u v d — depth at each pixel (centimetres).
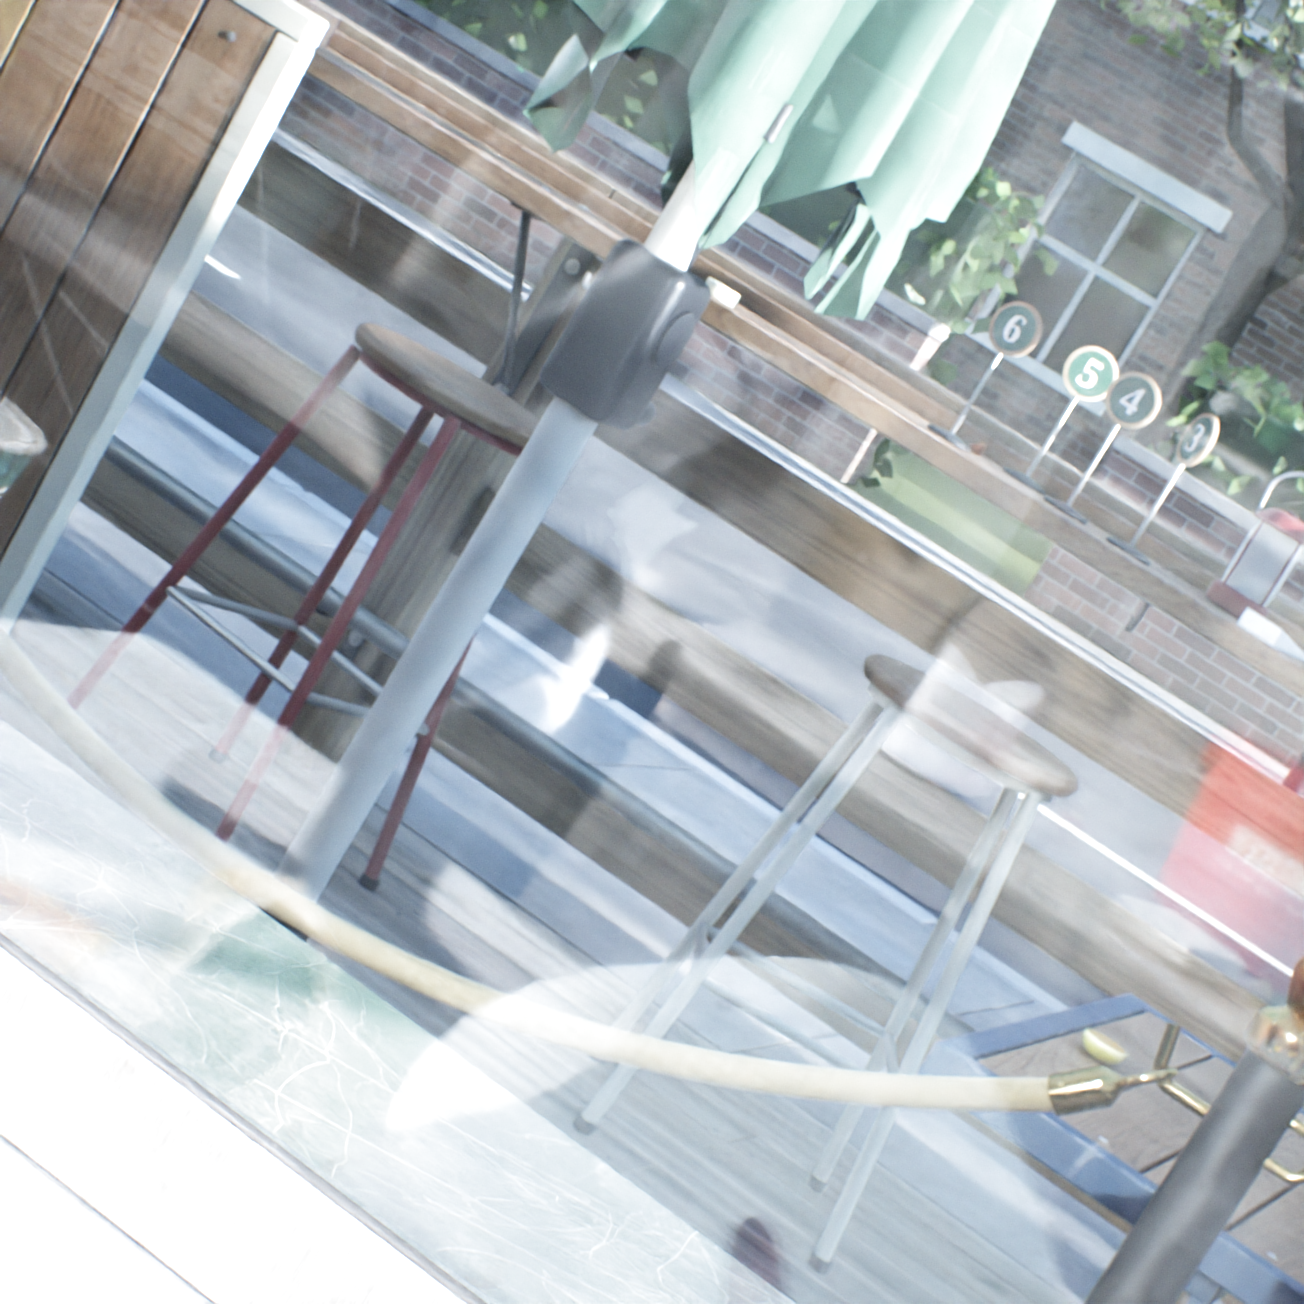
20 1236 56.1
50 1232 55.7
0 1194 56.1
